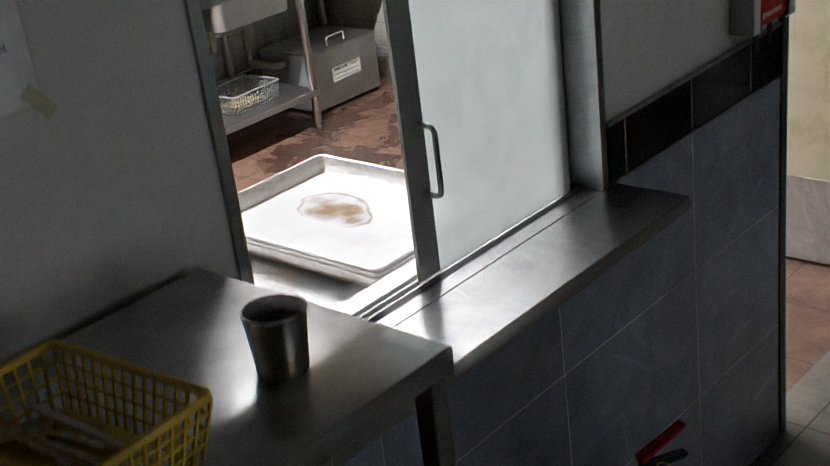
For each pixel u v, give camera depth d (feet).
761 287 9.764
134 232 5.046
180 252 5.247
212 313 4.835
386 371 4.274
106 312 5.017
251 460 3.873
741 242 9.342
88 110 4.775
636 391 8.531
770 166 9.466
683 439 9.219
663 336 8.682
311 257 7.769
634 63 7.748
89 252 4.900
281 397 4.197
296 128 19.413
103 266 4.963
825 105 12.496
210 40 18.736
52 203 4.732
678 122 8.263
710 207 8.851
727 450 9.846
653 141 8.062
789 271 13.210
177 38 5.029
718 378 9.483
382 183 8.996
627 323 8.259
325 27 20.888
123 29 4.828
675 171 8.362
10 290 4.669
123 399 4.071
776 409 10.438
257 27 20.627
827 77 12.371
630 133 7.824
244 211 8.824
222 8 17.419
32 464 3.980
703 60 8.411
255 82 19.693
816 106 12.561
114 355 4.613
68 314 4.882
